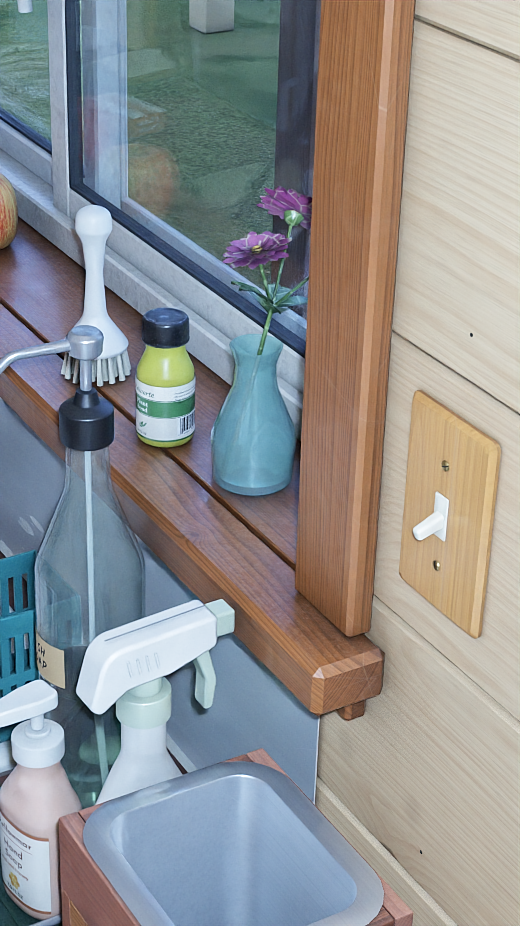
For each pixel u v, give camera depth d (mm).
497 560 878
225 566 1065
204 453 1193
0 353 1325
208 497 1139
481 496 867
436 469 897
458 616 910
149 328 1160
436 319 878
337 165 893
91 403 1068
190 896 1042
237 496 1142
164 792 1003
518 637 877
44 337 1354
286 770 1139
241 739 1191
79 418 1062
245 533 1100
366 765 1049
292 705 1110
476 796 947
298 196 1115
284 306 1118
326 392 954
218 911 1060
